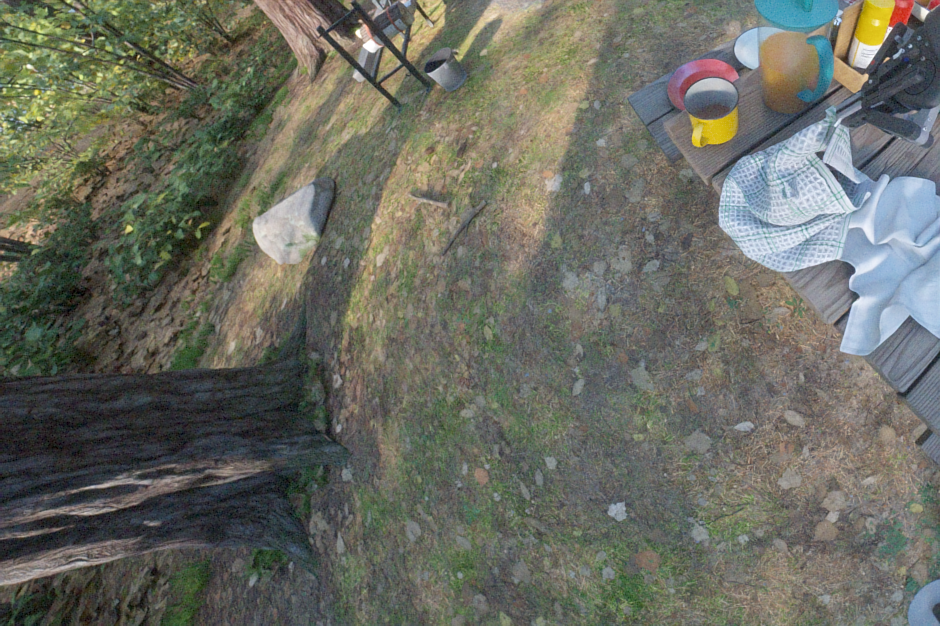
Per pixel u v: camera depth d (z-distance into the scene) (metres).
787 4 0.434
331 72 1.872
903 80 0.238
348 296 0.876
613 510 0.621
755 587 0.487
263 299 0.730
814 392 0.887
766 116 0.591
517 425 0.747
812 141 0.357
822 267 0.444
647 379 0.901
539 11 2.050
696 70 1.063
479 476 0.604
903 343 0.377
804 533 0.601
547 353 0.917
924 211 0.476
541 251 1.136
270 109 1.566
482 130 1.467
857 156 0.545
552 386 0.853
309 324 0.744
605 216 1.234
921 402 0.328
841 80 0.628
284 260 0.843
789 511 0.649
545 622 0.347
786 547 0.572
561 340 0.953
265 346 0.609
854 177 0.407
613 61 1.722
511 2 2.159
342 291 0.881
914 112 0.598
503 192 1.273
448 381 0.786
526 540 0.504
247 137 1.360
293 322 0.722
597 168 1.356
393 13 1.458
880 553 0.537
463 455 0.636
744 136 0.568
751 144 0.560
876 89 0.289
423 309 0.929
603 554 0.521
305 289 0.832
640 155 1.395
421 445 0.612
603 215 1.237
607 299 1.052
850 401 0.861
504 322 0.961
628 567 0.504
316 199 1.015
